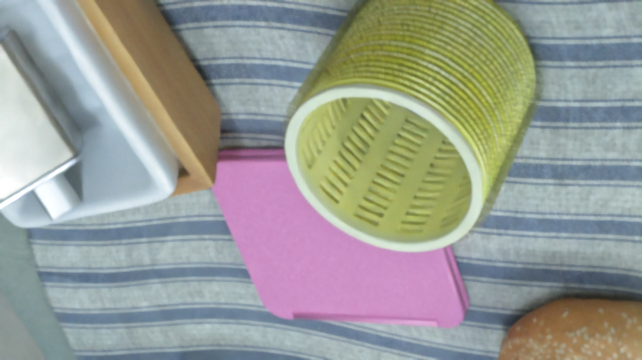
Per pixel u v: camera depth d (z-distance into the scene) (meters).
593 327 0.510
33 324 0.694
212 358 0.648
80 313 0.667
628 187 0.491
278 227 0.560
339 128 0.482
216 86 0.539
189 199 0.586
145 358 0.669
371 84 0.429
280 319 0.611
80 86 0.528
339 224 0.468
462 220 0.446
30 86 0.500
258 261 0.578
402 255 0.543
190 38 0.529
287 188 0.544
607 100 0.471
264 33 0.513
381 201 0.477
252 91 0.533
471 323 0.565
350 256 0.555
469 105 0.435
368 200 0.479
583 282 0.527
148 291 0.636
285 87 0.525
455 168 0.485
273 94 0.530
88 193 0.528
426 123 0.506
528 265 0.533
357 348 0.603
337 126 0.481
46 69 0.532
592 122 0.480
